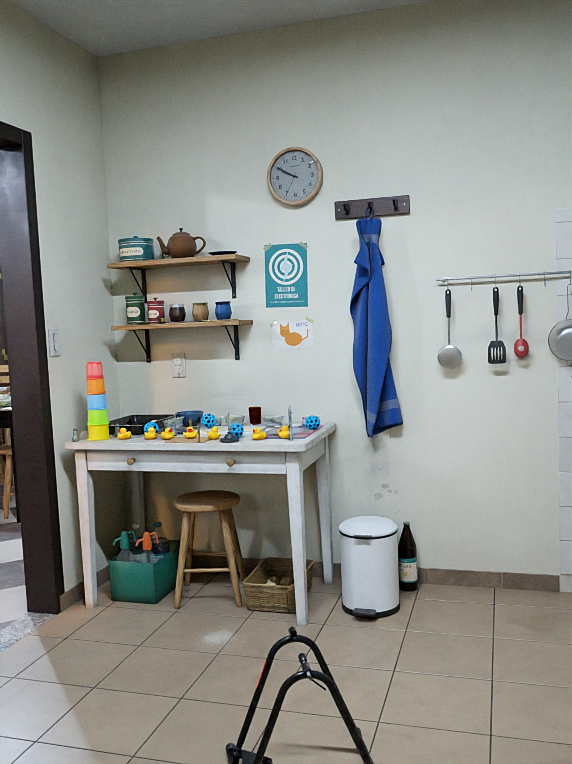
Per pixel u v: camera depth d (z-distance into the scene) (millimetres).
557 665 2531
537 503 3184
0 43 2889
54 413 3197
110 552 3629
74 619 3126
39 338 3097
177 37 3393
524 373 3148
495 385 3189
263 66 3353
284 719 2268
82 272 3431
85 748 2158
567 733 2122
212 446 2958
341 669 2575
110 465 3152
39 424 3119
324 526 3386
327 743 2129
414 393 3295
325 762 2037
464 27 3084
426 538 3343
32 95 3083
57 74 3262
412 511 3350
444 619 2957
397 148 3213
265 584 3089
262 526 3575
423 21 3130
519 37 3025
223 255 3286
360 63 3224
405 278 3258
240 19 3223
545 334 3108
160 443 3027
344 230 3317
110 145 3617
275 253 3422
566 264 3053
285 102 3339
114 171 3624
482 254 3152
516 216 3096
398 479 3355
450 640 2764
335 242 3334
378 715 2266
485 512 3254
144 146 3564
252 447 2907
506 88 3059
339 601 3196
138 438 3186
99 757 2109
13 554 4082
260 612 3114
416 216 3218
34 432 3130
